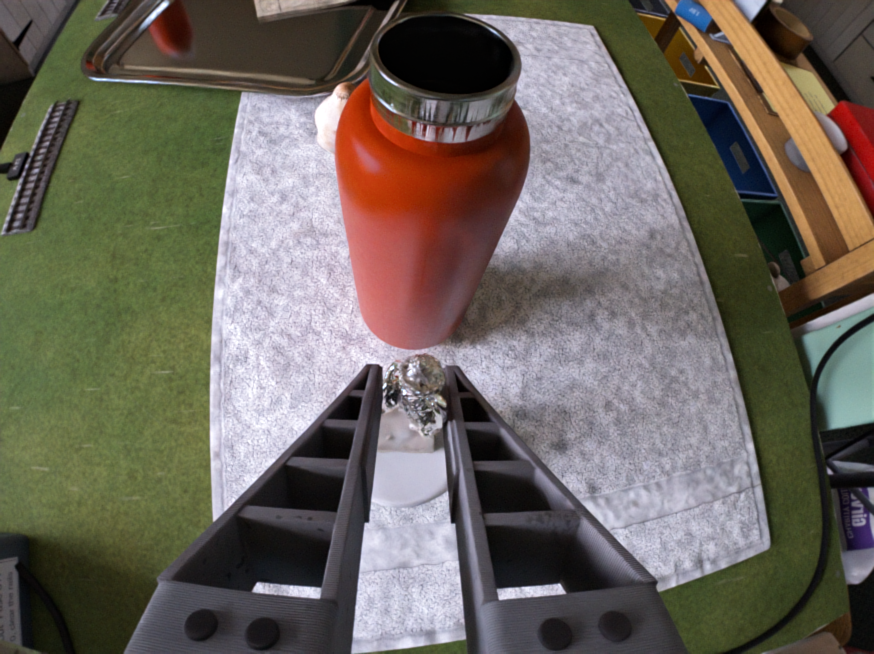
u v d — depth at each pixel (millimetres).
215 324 284
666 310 326
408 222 137
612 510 269
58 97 348
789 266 1290
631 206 358
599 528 62
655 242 348
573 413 290
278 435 264
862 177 412
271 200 322
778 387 319
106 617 210
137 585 221
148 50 372
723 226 371
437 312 216
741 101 491
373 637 228
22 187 303
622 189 364
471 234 147
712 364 315
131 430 255
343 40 390
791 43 538
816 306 926
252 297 293
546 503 75
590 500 270
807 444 304
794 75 543
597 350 308
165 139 338
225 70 364
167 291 291
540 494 77
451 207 131
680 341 318
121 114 345
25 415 245
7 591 184
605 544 59
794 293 454
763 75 444
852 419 296
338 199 328
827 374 324
